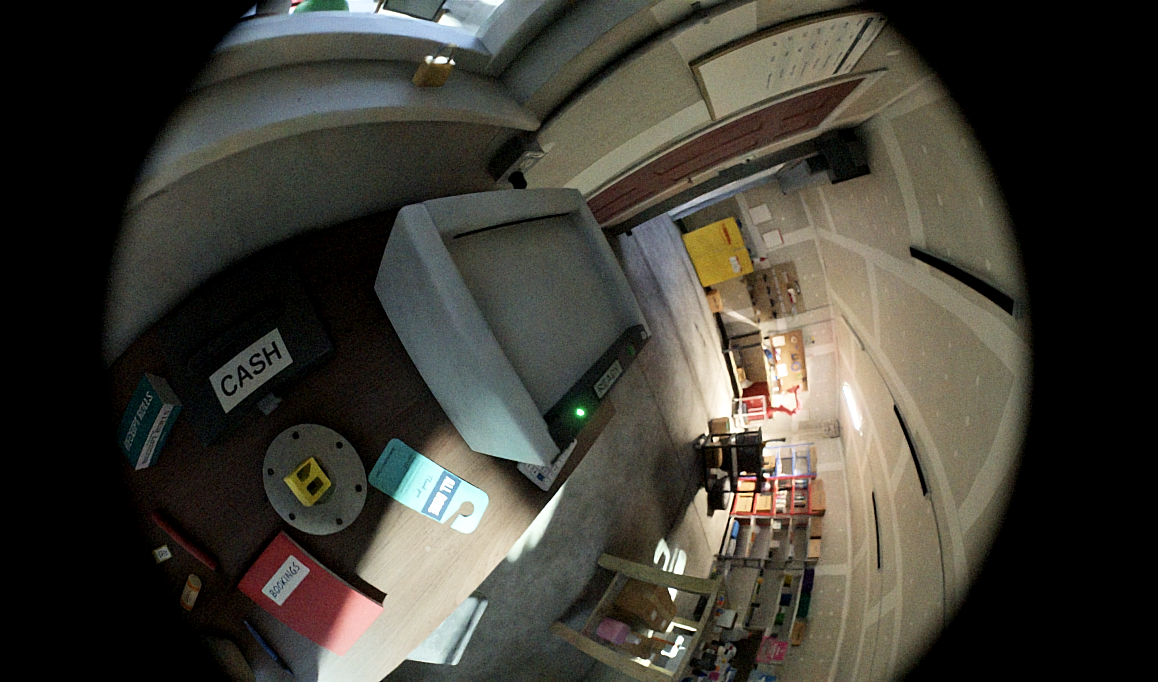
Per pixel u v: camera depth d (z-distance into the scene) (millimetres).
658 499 2304
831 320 3714
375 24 105
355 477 295
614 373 424
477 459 468
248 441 197
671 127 604
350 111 142
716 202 4122
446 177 434
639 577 1355
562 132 465
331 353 297
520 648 1014
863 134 725
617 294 515
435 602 326
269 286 215
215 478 138
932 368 760
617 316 520
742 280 4550
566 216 469
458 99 241
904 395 1233
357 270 363
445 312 260
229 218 132
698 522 3000
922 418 893
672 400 2818
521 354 342
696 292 4421
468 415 366
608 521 1761
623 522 1879
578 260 466
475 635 889
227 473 157
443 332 284
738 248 3974
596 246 486
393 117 189
